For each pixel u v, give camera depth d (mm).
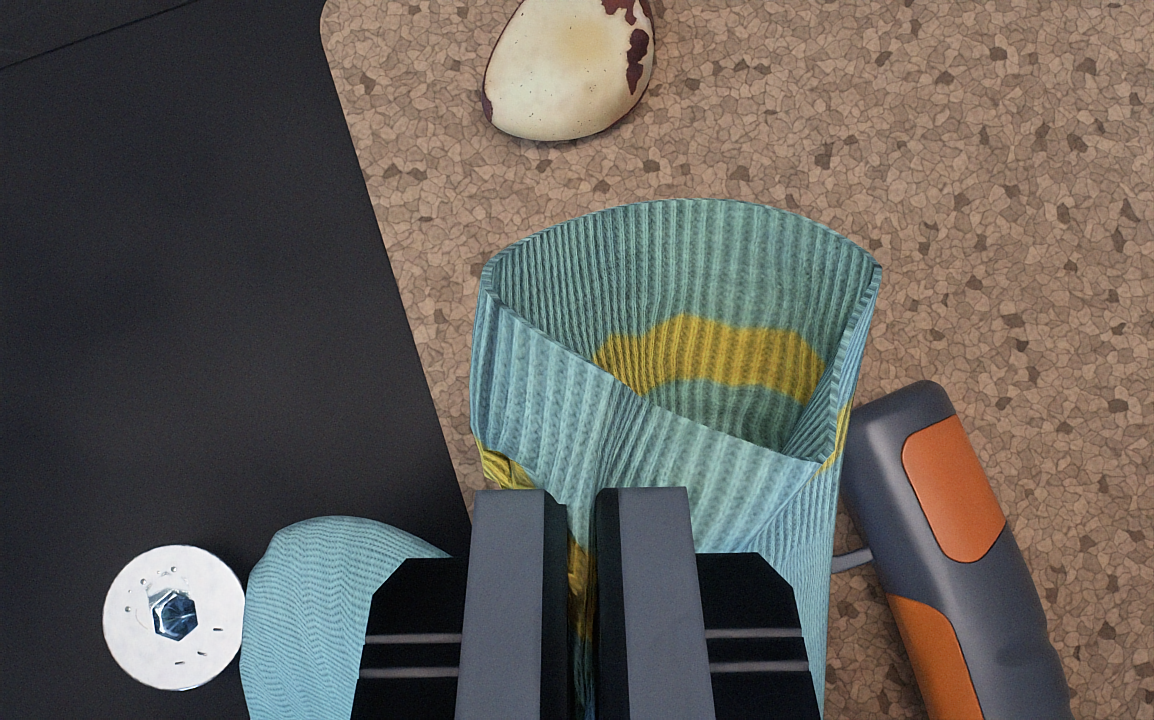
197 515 286
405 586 132
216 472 287
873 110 291
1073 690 279
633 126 290
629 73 278
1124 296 287
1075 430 284
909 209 289
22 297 290
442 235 288
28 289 290
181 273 291
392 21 292
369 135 290
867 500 259
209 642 263
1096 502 283
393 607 130
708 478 145
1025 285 287
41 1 299
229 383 288
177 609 269
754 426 200
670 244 191
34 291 290
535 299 165
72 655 283
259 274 291
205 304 290
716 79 291
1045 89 291
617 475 141
